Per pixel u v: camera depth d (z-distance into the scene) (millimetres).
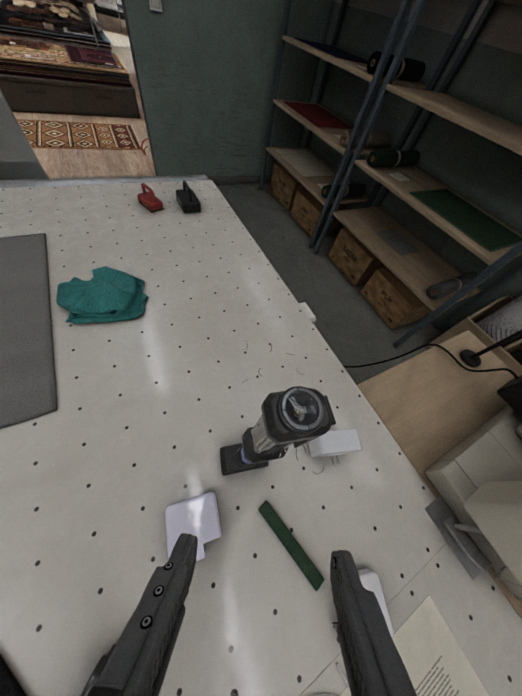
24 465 402
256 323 656
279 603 363
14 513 368
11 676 287
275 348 620
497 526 343
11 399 448
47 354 506
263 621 350
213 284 710
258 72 2068
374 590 367
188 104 2035
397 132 1800
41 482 394
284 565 388
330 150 2380
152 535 381
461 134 1486
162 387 515
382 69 1310
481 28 1280
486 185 1454
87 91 2938
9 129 1687
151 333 583
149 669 86
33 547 352
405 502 470
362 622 104
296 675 327
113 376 510
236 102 2168
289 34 1963
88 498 393
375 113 1401
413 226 1898
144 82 1824
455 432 574
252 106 2245
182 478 430
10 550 346
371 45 1780
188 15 1663
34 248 663
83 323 567
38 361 495
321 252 2283
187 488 423
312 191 2037
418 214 1840
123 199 870
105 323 577
